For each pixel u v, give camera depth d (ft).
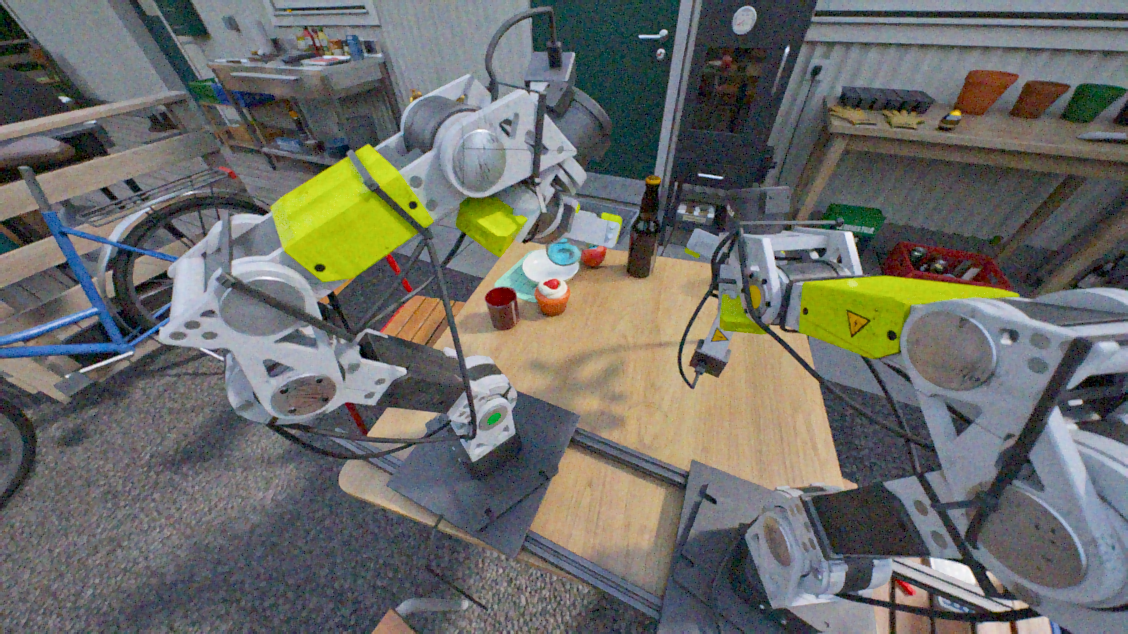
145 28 13.161
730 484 1.506
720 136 5.537
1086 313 0.492
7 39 17.775
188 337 0.585
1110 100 4.225
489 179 0.759
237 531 3.670
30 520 3.791
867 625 1.143
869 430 4.270
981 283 5.334
